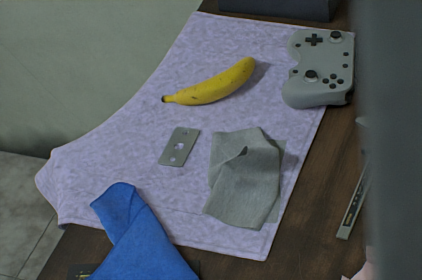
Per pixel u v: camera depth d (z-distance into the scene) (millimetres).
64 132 2626
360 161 1405
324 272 1275
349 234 1311
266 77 1555
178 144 1477
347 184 1377
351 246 1298
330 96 1453
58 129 2626
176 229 1358
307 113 1484
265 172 1393
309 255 1298
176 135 1487
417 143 162
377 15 146
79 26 2307
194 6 2131
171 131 1499
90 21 2281
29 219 2592
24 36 2403
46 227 2564
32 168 2728
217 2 1691
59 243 1377
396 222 179
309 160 1421
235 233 1338
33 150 2738
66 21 2310
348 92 1456
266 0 1647
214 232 1345
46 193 1558
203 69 1592
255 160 1375
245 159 1370
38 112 2604
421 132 160
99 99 2474
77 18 2289
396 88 155
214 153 1441
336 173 1395
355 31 1612
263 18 1671
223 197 1364
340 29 1621
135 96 1582
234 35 1643
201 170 1432
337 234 1312
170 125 1509
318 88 1453
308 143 1439
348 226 1318
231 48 1620
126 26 2250
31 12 2331
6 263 2494
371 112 161
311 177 1396
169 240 1328
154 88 1575
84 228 1390
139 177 1439
